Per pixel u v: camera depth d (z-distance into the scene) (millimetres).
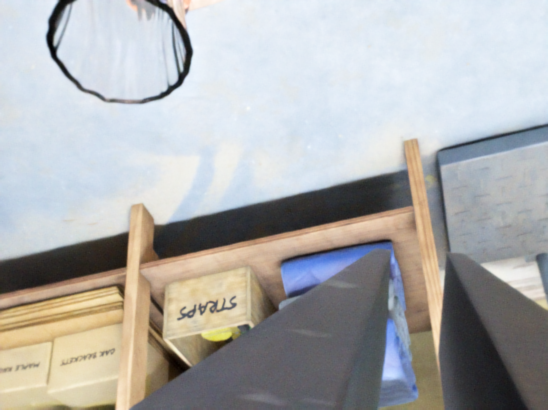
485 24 1644
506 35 1674
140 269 2017
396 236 1936
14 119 1821
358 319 53
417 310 2287
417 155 1917
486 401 52
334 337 50
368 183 2098
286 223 2245
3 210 2124
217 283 2029
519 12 1623
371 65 1725
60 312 2117
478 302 56
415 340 2461
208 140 1914
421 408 2354
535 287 2408
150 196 2100
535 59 1739
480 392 54
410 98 1822
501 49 1707
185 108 1813
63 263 2371
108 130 1866
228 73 1723
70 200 2099
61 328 2143
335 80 1758
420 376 2401
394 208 2206
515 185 2027
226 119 1851
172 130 1876
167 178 2036
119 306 2079
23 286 2475
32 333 2158
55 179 2019
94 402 2190
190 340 2176
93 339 2139
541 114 1896
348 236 1926
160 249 2331
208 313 1994
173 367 2409
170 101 1791
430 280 1746
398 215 1857
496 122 1912
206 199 2124
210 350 2336
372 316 56
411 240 1955
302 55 1688
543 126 1934
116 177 2023
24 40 1622
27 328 2132
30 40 1622
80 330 2160
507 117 1898
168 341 2017
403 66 1733
